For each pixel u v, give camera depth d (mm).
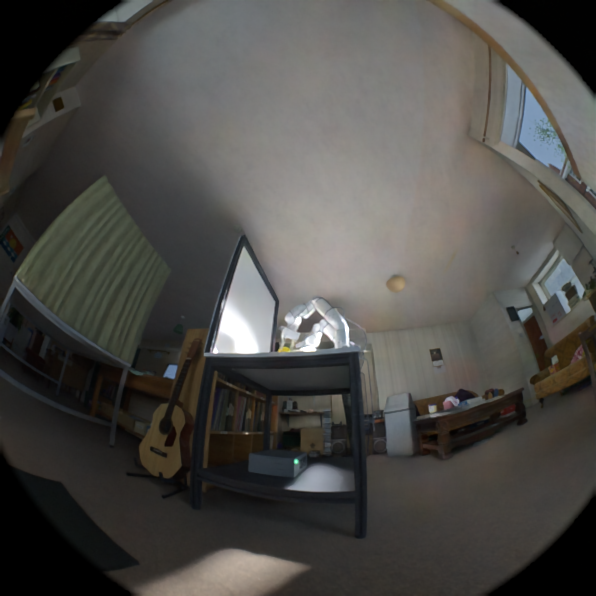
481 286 3160
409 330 4462
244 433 1386
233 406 1371
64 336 920
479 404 1417
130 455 835
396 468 1371
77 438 529
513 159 804
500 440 1071
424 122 1244
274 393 1673
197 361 1271
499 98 609
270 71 964
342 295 3412
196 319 4175
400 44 670
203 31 508
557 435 417
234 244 2502
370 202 2022
